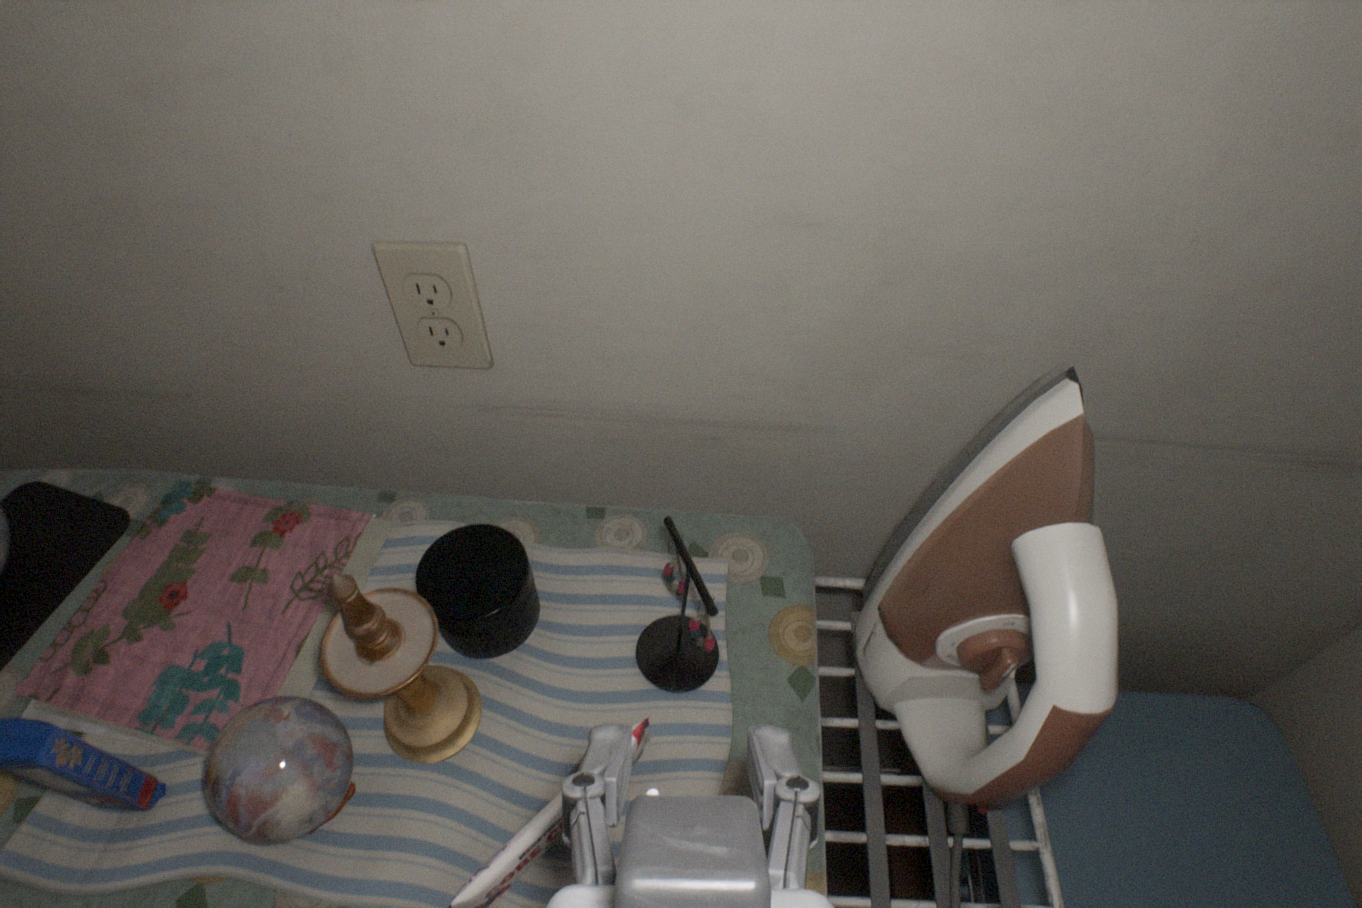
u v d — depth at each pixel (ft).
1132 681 2.823
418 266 1.548
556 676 1.533
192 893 1.219
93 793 1.195
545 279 1.570
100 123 1.347
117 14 1.180
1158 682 2.815
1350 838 2.307
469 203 1.438
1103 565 0.952
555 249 1.508
